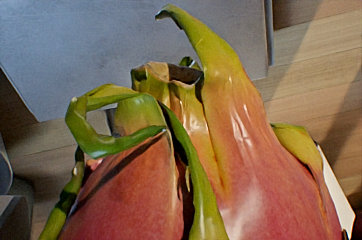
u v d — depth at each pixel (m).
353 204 0.651
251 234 0.093
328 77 0.456
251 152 0.101
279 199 0.098
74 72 0.355
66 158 0.514
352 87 0.470
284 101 0.476
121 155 0.105
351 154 0.559
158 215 0.094
